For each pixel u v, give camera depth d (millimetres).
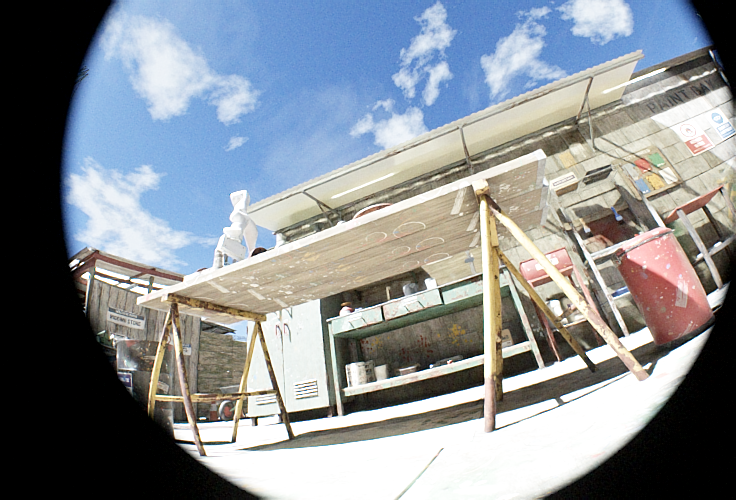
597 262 2821
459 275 3246
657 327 960
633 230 2889
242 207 1665
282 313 3162
